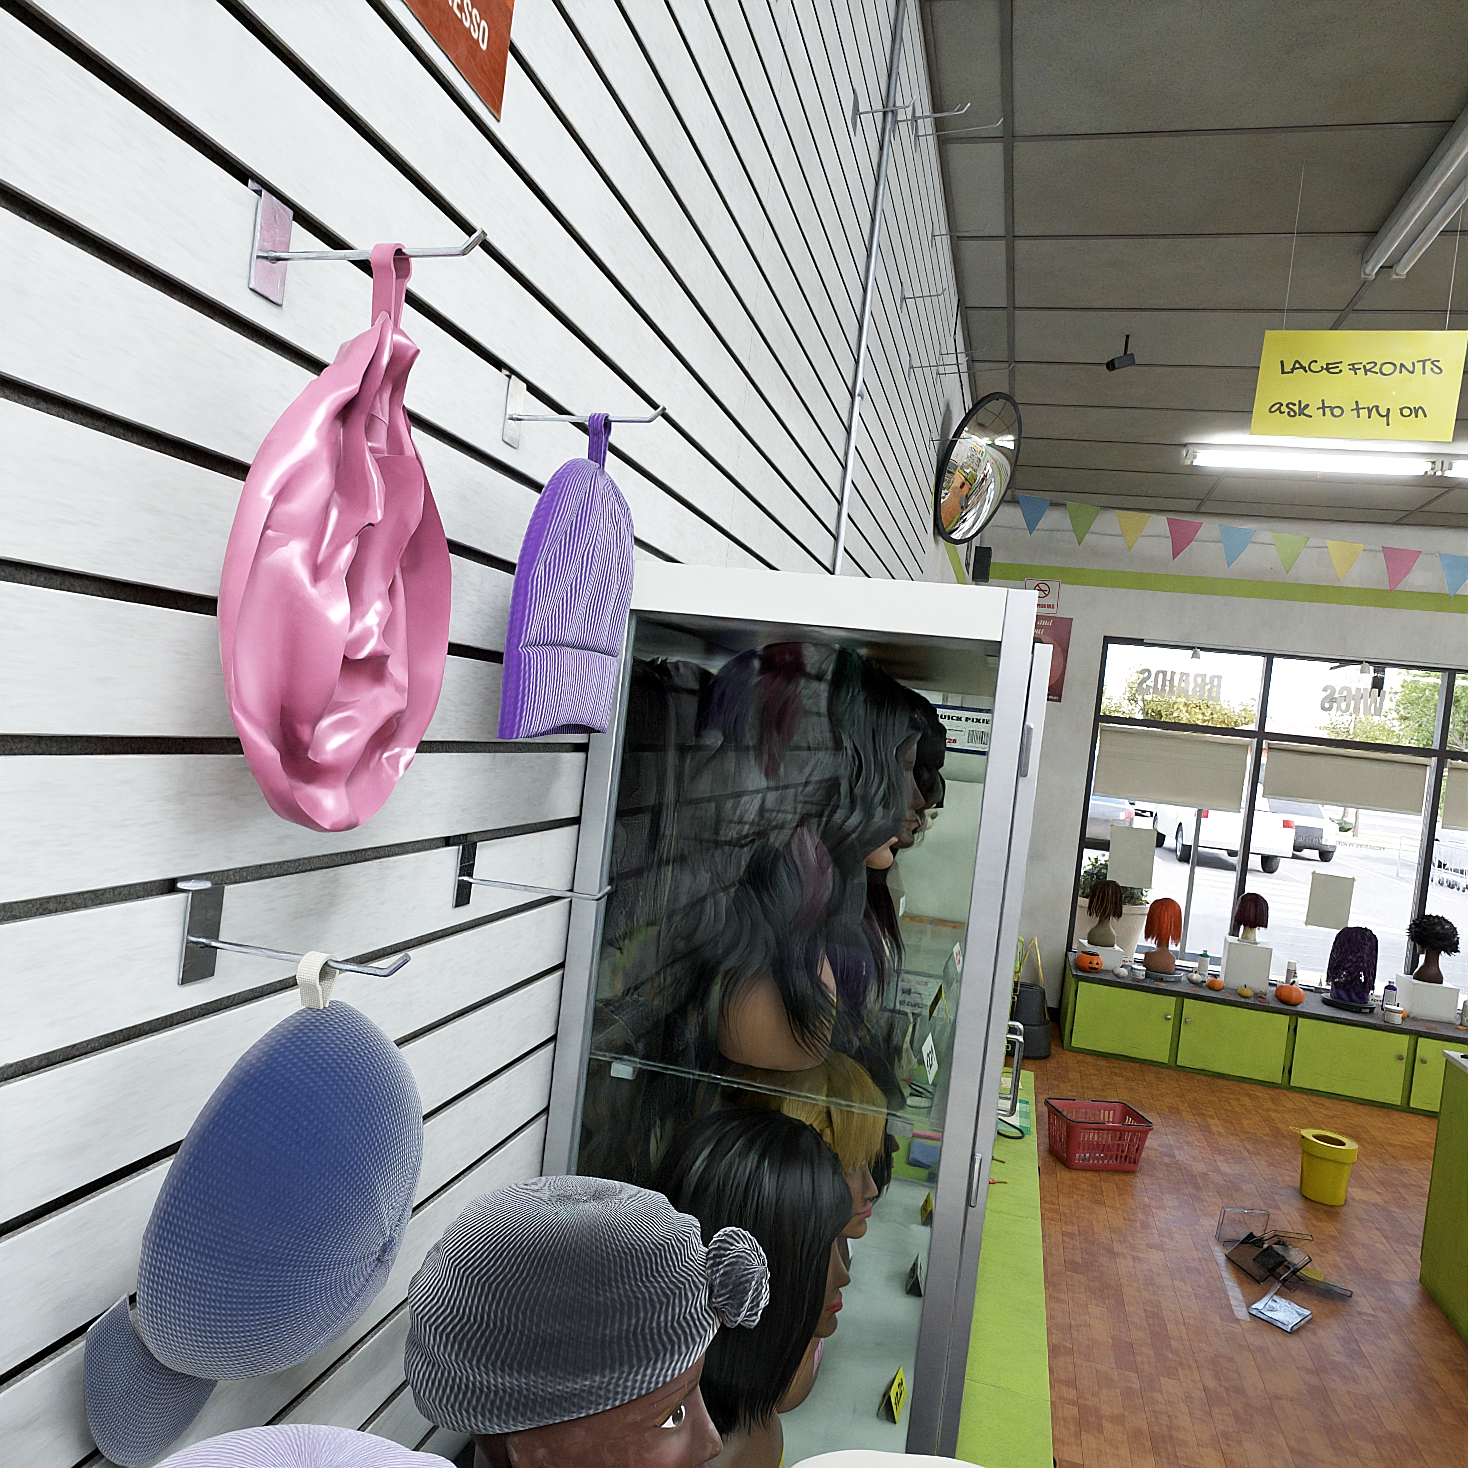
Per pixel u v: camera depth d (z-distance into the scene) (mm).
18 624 462
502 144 802
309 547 521
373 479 530
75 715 496
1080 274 3838
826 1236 1109
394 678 616
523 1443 664
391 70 663
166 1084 578
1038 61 2684
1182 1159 5100
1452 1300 3811
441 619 634
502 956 957
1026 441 6039
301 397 527
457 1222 725
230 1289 504
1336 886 7085
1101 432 5658
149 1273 503
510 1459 668
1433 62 2527
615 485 867
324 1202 517
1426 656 6866
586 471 805
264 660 512
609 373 1036
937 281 3469
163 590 553
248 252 566
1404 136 2834
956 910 3142
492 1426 656
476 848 879
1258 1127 5690
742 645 1424
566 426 959
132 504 513
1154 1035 6613
